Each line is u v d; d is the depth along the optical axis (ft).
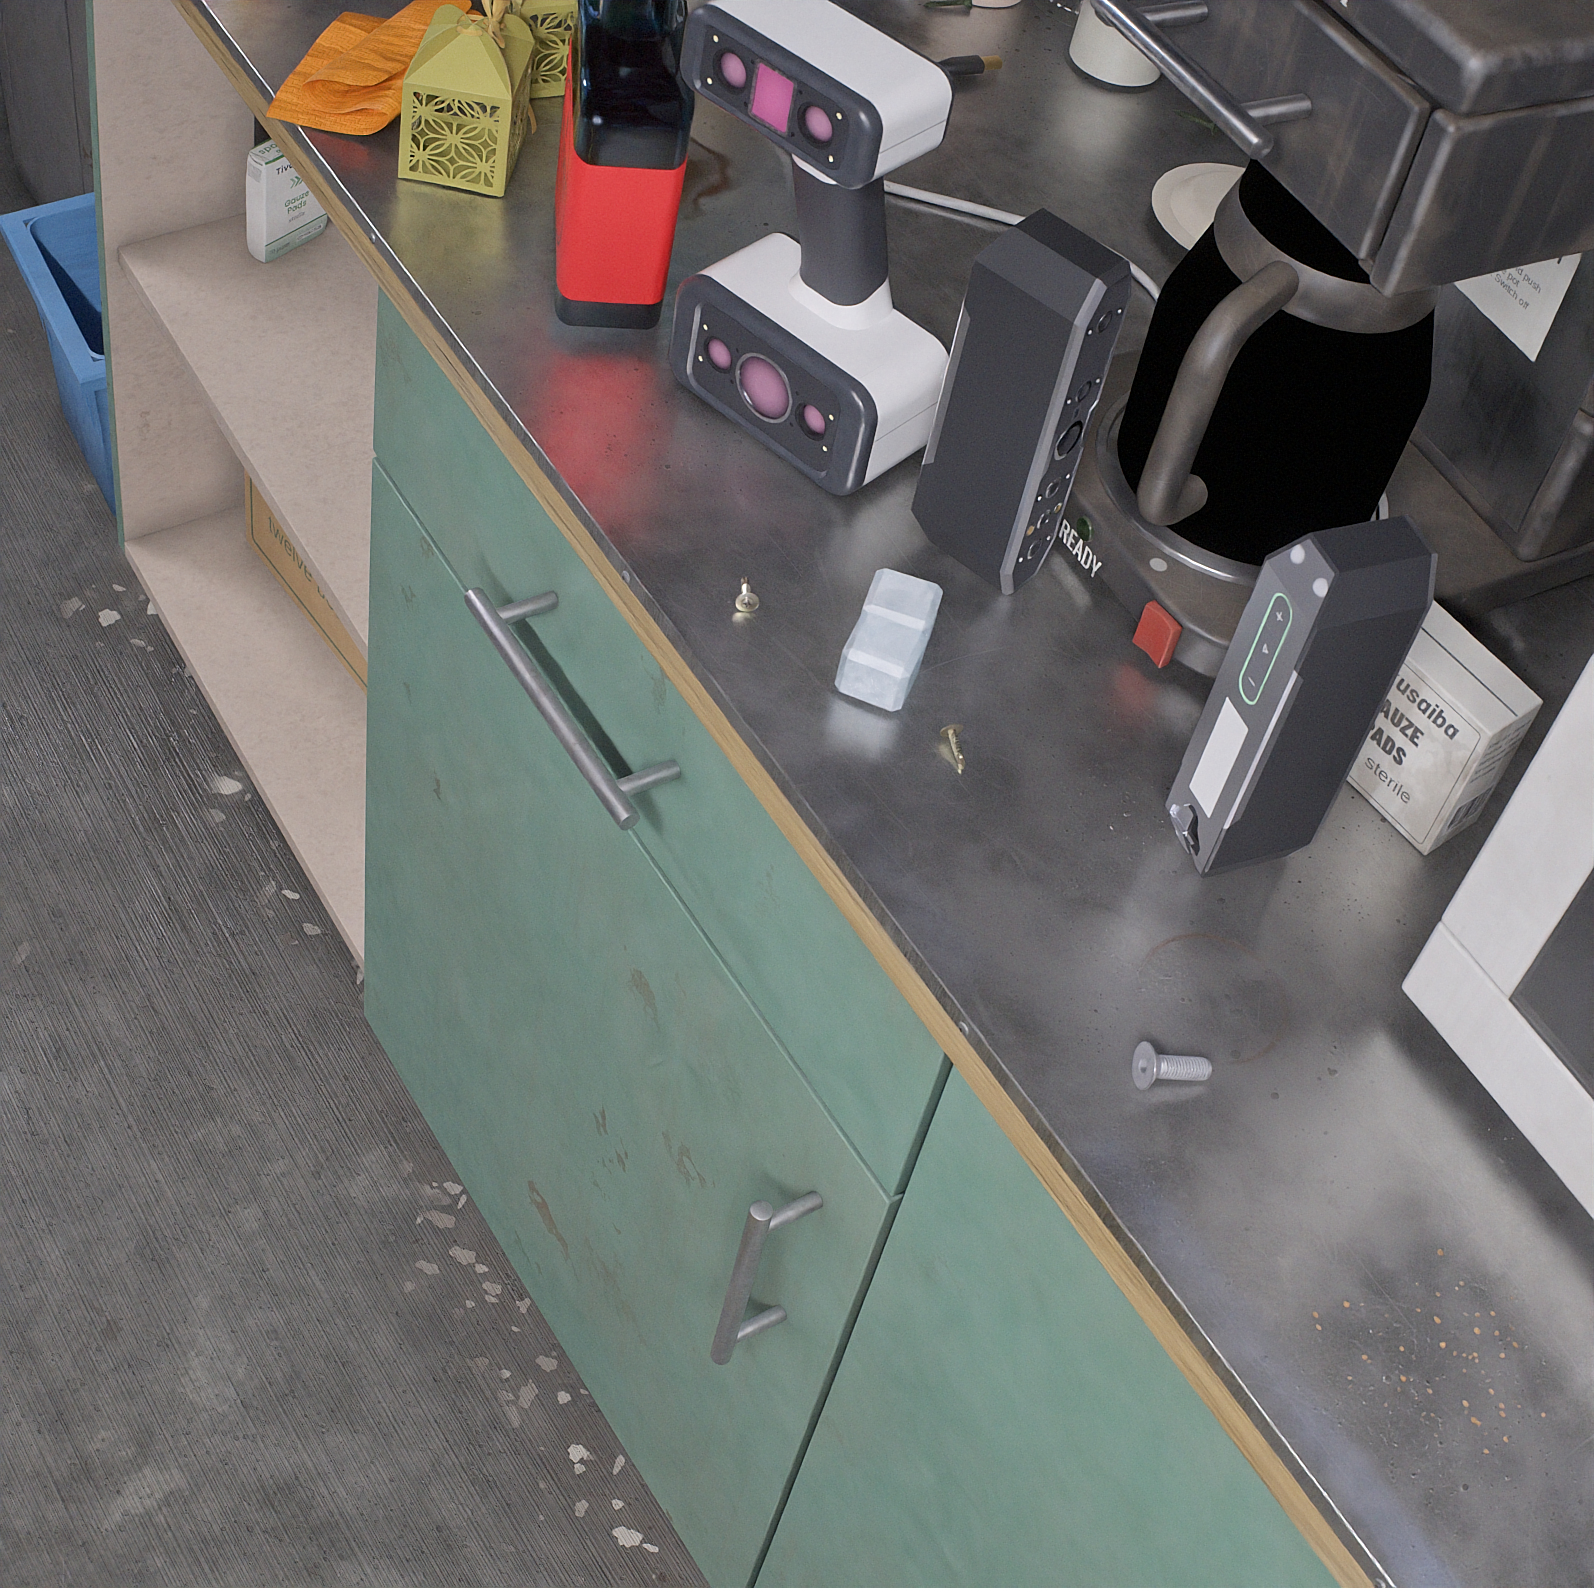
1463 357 3.658
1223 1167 3.013
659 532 3.602
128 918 6.521
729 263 3.702
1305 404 3.334
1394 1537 2.702
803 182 3.416
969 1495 3.803
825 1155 3.832
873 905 3.226
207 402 5.833
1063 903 3.256
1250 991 3.206
